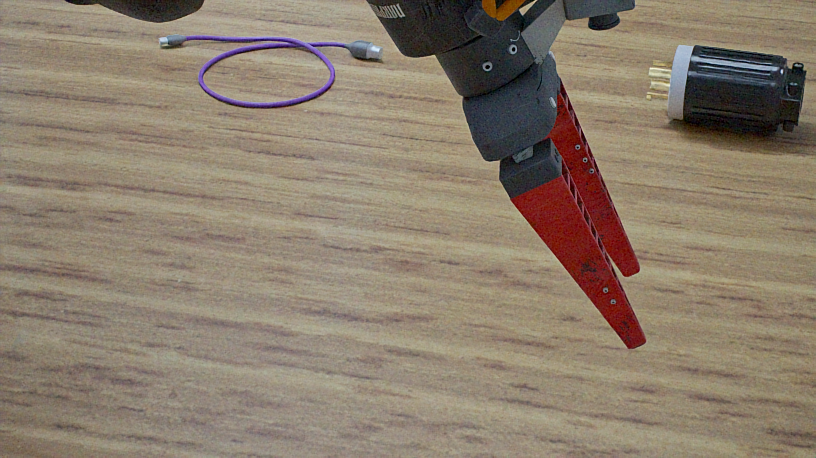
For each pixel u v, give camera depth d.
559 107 1.131
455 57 1.055
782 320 1.343
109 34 1.704
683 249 1.419
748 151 1.544
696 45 1.566
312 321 1.333
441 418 1.242
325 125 1.570
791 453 1.217
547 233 1.063
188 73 1.644
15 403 1.249
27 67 1.648
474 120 1.056
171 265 1.390
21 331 1.318
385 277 1.381
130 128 1.561
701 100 1.545
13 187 1.479
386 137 1.554
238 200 1.468
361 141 1.548
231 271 1.385
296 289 1.366
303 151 1.533
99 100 1.600
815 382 1.282
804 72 1.557
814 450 1.220
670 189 1.492
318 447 1.215
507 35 1.052
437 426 1.235
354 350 1.305
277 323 1.330
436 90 1.624
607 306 1.093
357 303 1.352
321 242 1.419
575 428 1.236
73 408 1.246
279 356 1.297
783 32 1.728
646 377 1.284
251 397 1.258
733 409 1.255
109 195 1.471
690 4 1.775
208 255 1.402
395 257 1.404
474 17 1.014
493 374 1.284
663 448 1.220
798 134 1.569
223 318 1.334
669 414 1.250
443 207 1.464
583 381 1.279
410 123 1.575
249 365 1.288
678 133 1.567
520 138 1.041
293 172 1.505
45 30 1.709
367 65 1.661
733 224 1.449
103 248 1.408
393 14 1.035
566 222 1.059
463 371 1.286
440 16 1.025
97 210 1.453
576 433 1.231
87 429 1.227
